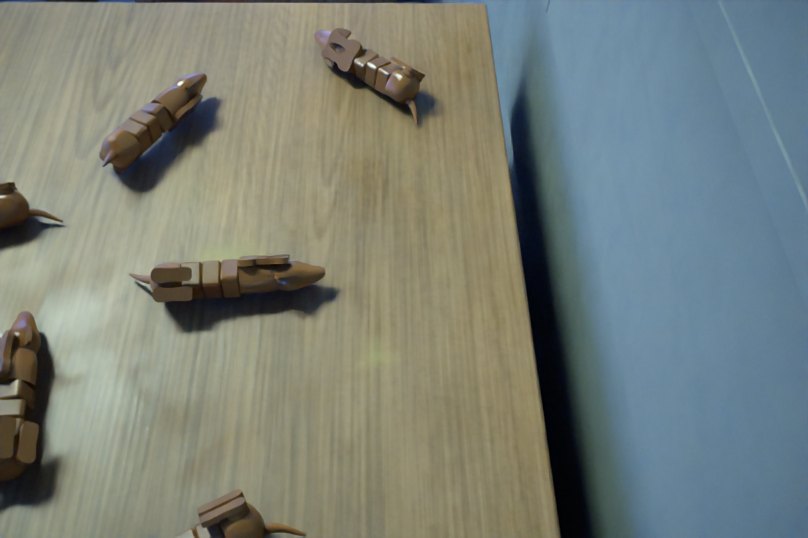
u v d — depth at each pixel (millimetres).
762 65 239
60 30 589
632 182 370
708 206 294
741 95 251
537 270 581
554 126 549
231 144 522
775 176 230
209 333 435
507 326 441
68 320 438
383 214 488
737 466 266
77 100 544
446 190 501
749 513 257
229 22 598
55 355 425
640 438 350
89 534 368
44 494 379
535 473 390
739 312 268
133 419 403
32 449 375
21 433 376
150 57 573
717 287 285
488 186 503
